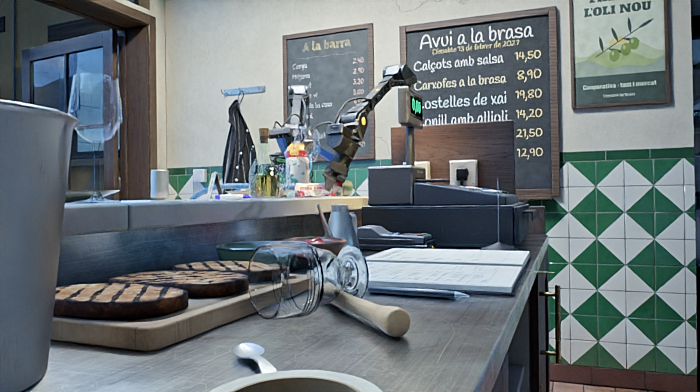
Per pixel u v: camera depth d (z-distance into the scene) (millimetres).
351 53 3255
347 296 618
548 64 2836
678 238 2626
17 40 4361
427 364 431
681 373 2621
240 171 3393
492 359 451
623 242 2718
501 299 687
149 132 3626
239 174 3386
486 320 576
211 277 652
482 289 725
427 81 3077
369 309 553
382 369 421
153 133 3651
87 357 462
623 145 2719
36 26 4277
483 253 1065
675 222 2631
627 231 2711
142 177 3639
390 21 3176
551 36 2819
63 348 490
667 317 2645
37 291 384
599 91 2748
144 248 841
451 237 1338
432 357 449
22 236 364
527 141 2876
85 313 510
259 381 327
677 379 2628
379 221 1407
